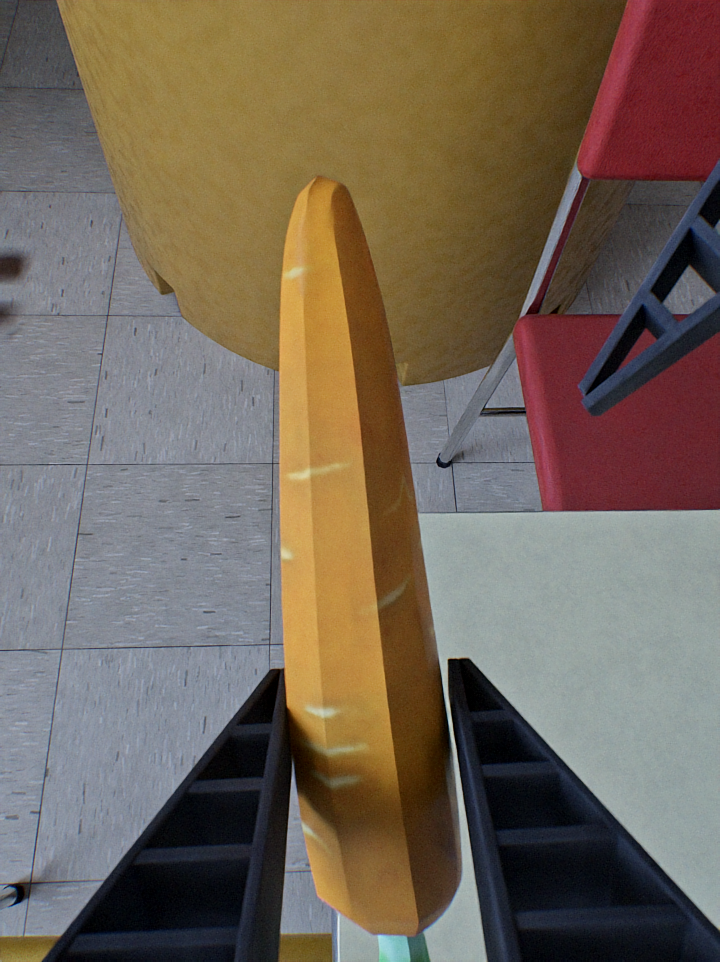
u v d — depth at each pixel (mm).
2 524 1137
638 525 388
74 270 1356
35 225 1396
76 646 1065
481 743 131
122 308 1327
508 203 939
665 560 381
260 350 1249
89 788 986
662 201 1531
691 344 127
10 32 1629
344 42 724
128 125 972
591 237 1148
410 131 812
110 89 944
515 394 1301
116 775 995
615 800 329
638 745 340
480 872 110
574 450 712
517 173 896
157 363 1281
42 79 1570
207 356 1294
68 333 1296
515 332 788
